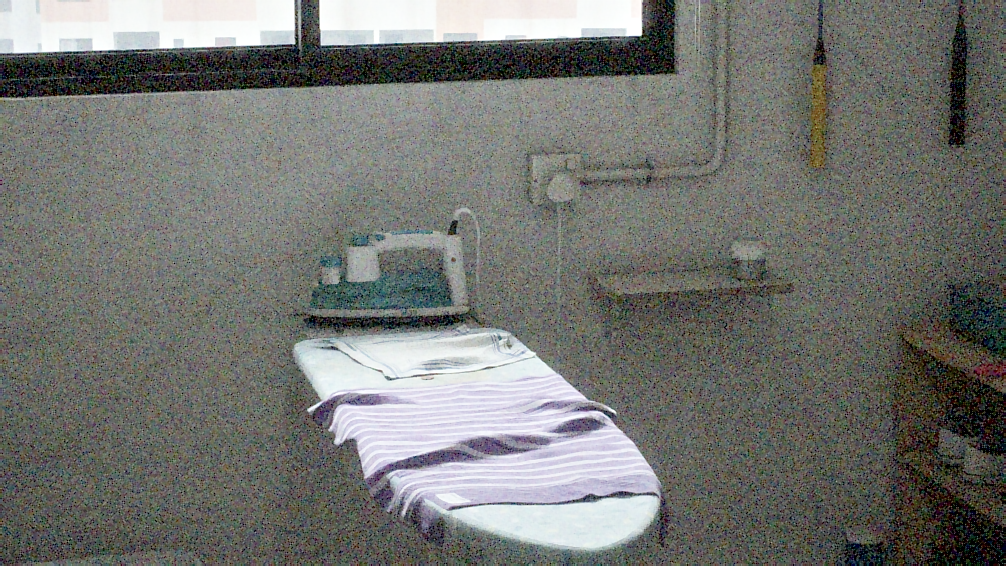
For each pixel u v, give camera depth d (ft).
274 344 12.663
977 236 13.626
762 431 13.530
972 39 13.354
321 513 12.936
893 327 13.608
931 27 13.272
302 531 12.929
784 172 13.225
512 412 10.328
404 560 13.122
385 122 12.563
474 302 12.909
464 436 9.960
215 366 12.603
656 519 8.908
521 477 9.343
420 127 12.619
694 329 13.285
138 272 12.386
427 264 12.792
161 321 12.474
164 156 12.292
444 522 8.936
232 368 12.630
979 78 13.417
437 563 10.807
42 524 12.539
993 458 12.841
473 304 12.910
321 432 12.837
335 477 12.913
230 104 12.325
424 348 11.522
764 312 13.375
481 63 12.719
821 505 13.731
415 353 11.465
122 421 12.534
